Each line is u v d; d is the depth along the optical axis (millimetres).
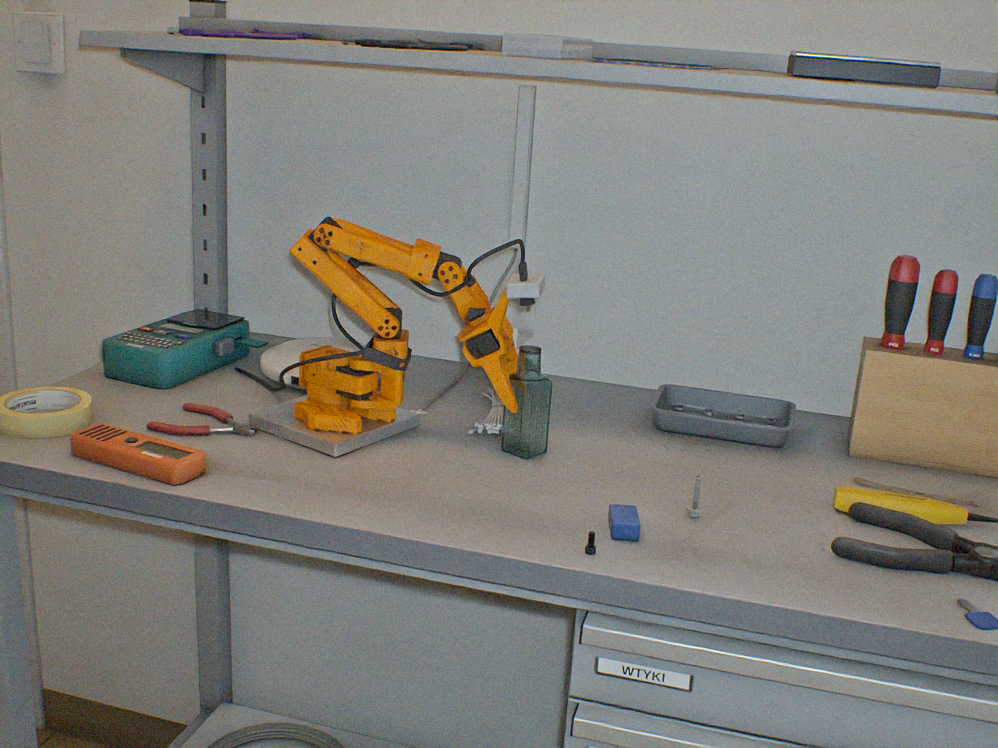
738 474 1198
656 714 1034
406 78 1449
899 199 1322
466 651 1670
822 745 991
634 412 1374
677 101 1362
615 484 1150
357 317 1565
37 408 1246
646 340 1458
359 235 1148
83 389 1328
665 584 946
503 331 1180
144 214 1614
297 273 1571
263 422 1227
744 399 1369
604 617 1009
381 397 1217
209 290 1581
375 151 1489
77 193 1635
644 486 1150
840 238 1354
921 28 1263
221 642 1738
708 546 1022
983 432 1222
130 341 1365
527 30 1388
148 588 1807
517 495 1108
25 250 1689
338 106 1485
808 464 1239
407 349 1215
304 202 1538
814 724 988
